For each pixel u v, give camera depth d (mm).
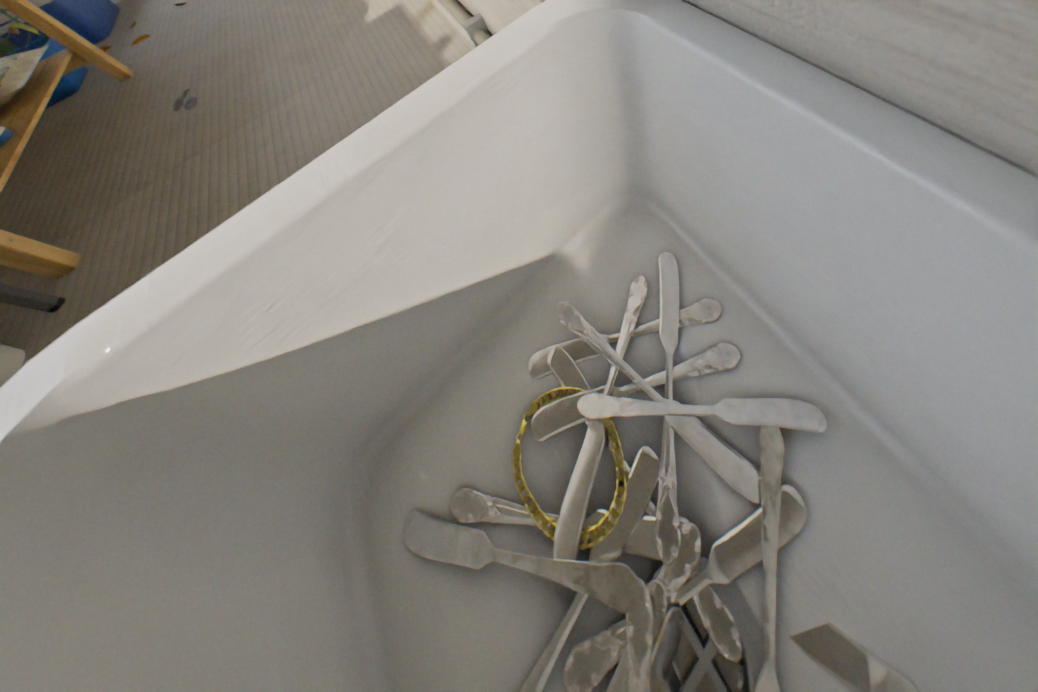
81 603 153
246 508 212
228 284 185
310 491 241
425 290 262
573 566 213
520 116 260
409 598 227
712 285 301
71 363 166
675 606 204
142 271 956
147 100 1484
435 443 272
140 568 171
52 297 930
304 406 235
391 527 249
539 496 244
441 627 218
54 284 986
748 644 193
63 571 154
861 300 198
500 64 240
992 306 144
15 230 1151
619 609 199
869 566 202
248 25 1728
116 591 162
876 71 166
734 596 204
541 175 293
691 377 265
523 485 244
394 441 278
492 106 244
